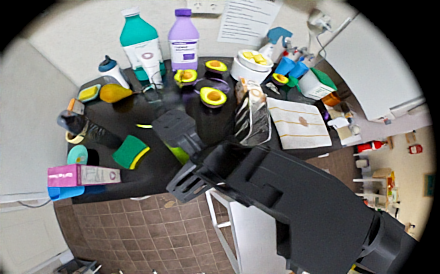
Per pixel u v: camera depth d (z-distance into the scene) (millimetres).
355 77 187
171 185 173
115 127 308
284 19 152
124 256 988
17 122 99
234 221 293
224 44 320
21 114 106
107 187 282
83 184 155
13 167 95
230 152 131
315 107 382
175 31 180
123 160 270
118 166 293
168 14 157
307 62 372
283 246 59
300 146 336
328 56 240
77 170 146
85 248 935
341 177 1367
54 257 575
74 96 315
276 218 75
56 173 137
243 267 270
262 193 68
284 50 323
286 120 347
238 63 283
